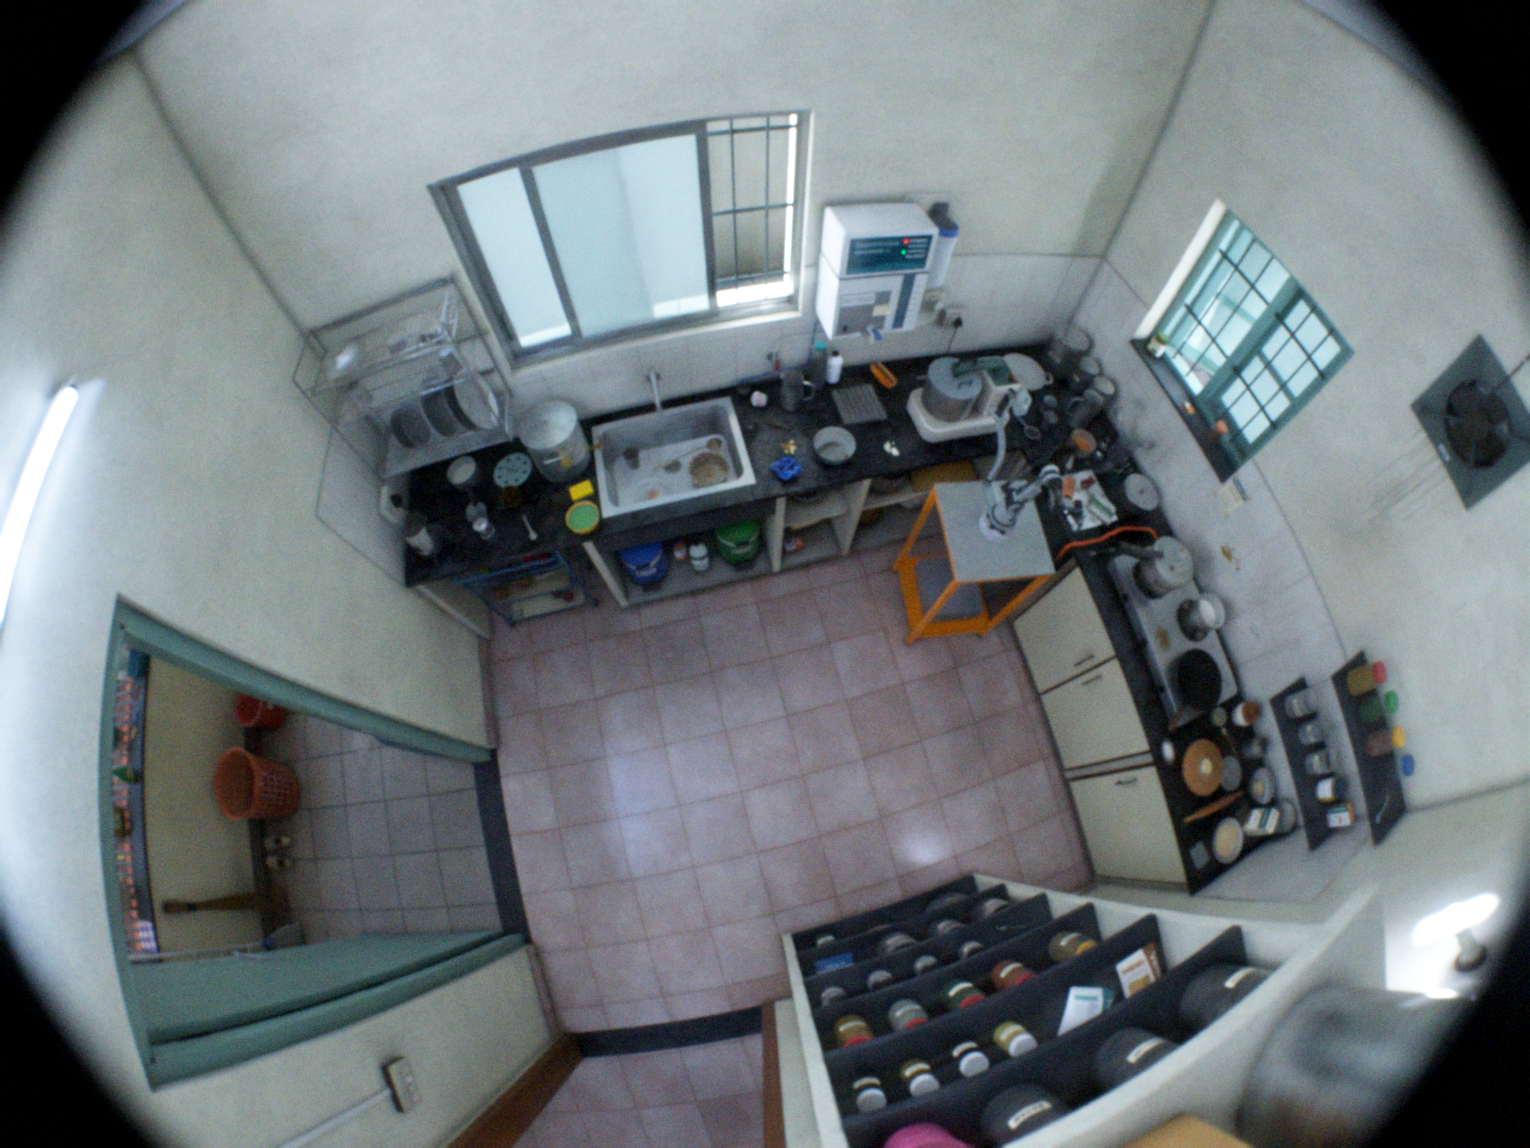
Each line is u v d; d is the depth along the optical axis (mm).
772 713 2712
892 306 1960
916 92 1330
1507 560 598
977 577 2071
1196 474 1961
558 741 2639
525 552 2132
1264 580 1682
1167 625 1915
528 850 2409
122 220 560
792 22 1074
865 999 1235
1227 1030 413
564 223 1576
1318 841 1244
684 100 1251
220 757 2166
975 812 2497
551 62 1033
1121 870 2053
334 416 1685
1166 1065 421
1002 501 2014
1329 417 1228
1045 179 1688
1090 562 2122
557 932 2246
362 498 1830
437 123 1072
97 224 481
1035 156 1587
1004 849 2414
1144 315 1988
